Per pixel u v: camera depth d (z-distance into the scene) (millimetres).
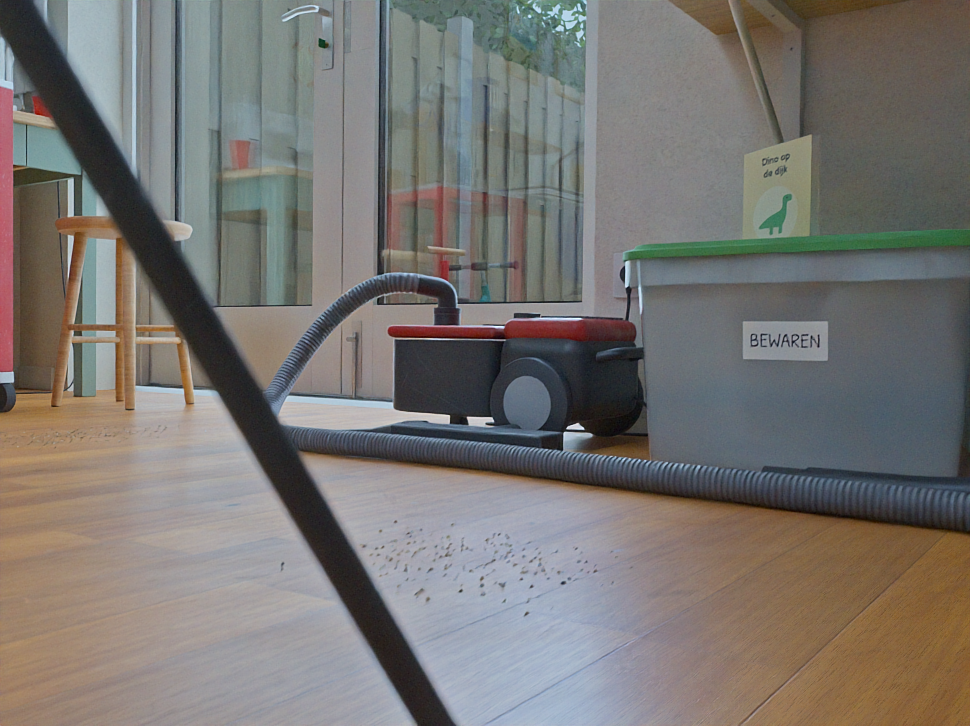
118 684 486
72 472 1217
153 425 1847
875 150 1532
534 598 655
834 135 1568
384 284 1747
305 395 2642
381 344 2472
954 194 1466
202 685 486
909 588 693
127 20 2985
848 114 1555
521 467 1216
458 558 770
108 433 1691
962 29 1456
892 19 1514
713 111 1688
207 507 983
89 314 2645
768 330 1243
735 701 473
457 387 1632
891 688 493
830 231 1574
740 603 648
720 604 645
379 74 2484
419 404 1681
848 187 1557
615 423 1717
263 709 456
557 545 823
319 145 2592
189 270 258
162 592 659
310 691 479
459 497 1062
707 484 1047
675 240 1733
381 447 1359
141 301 3012
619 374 1598
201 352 260
